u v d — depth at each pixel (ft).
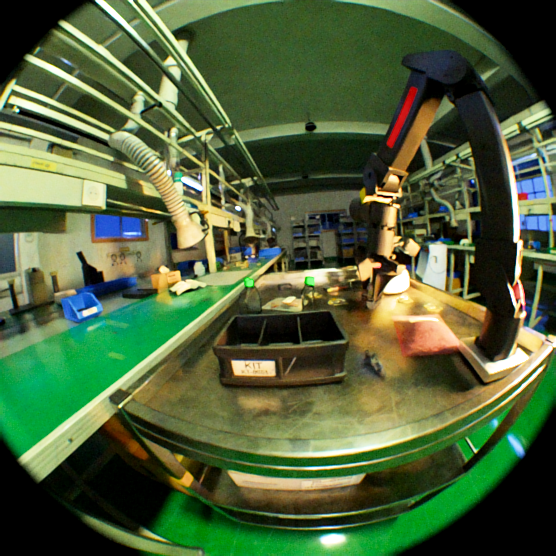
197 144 4.844
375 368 0.605
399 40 2.463
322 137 10.682
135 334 1.127
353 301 1.522
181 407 0.516
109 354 0.805
